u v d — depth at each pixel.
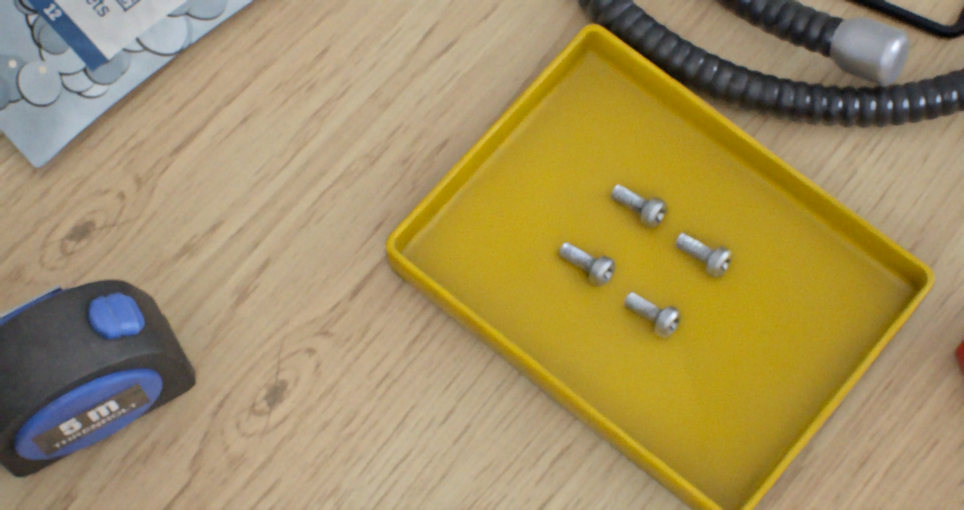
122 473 0.650
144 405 0.637
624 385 0.657
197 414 0.657
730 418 0.653
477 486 0.648
